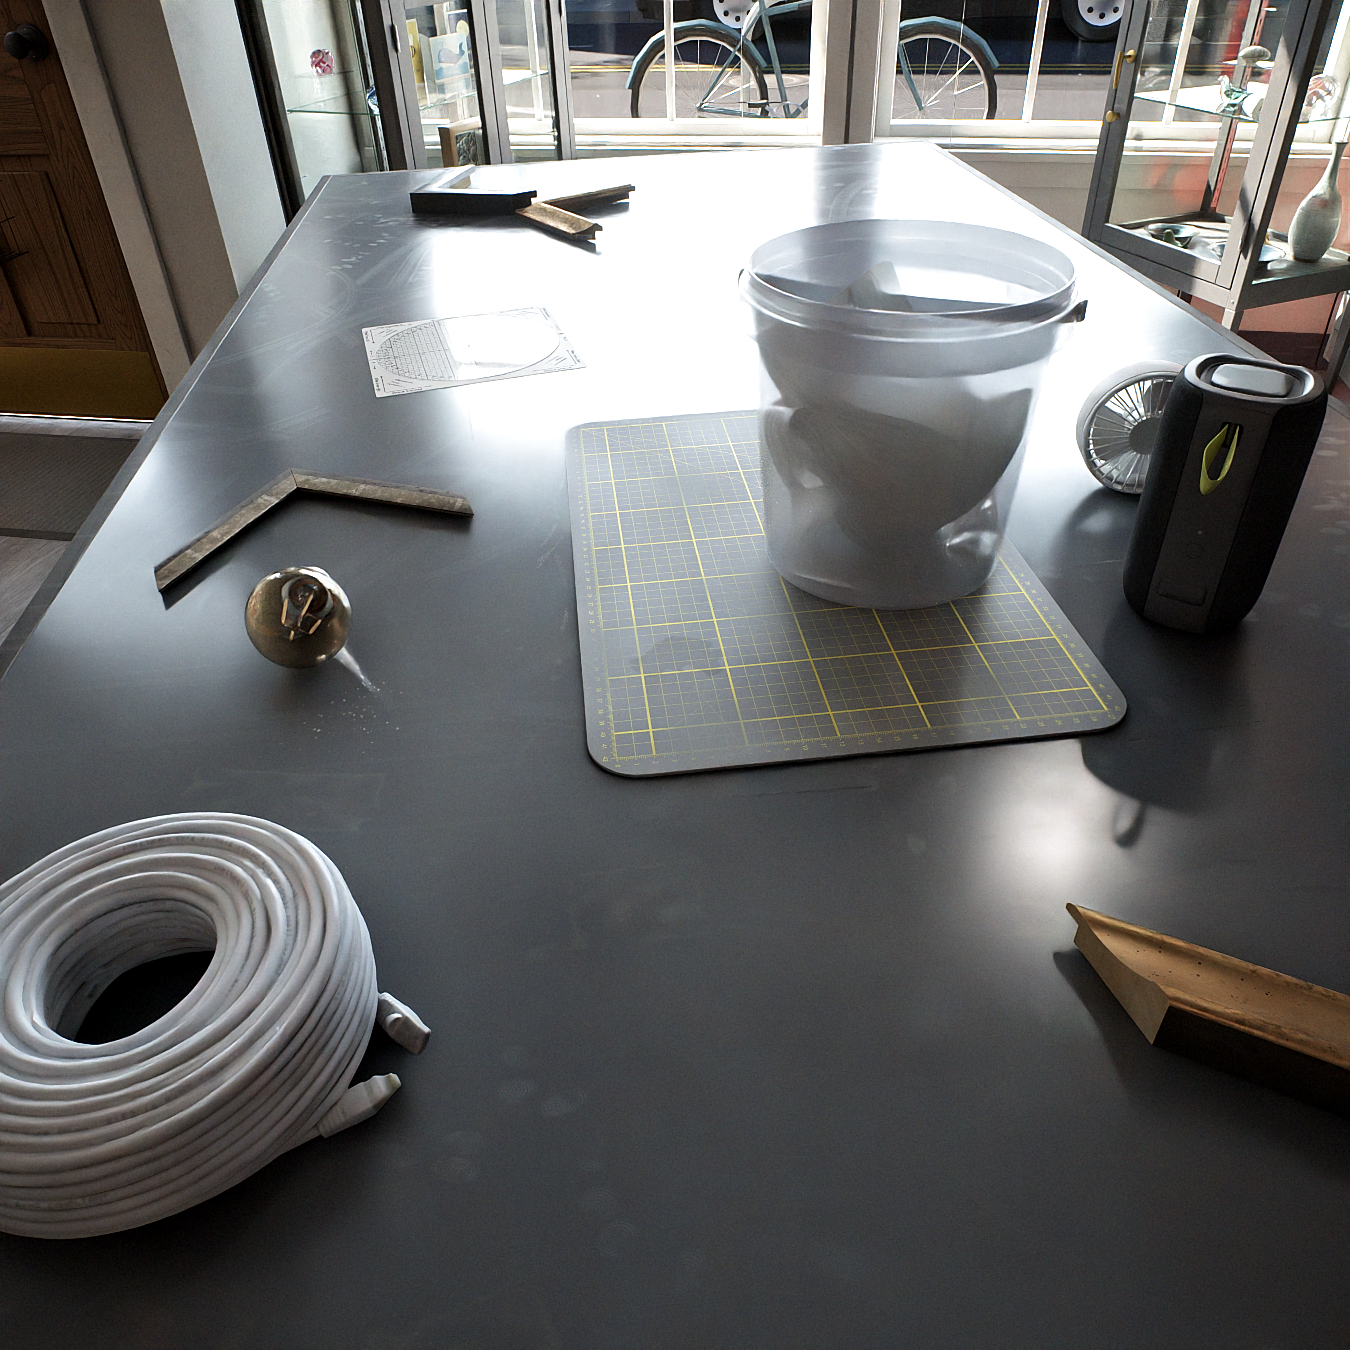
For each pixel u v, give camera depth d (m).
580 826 0.522
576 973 0.452
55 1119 0.343
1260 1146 0.380
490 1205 0.373
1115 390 0.729
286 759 0.569
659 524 0.756
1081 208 3.011
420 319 1.140
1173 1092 0.399
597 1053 0.421
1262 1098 0.395
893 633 0.639
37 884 0.425
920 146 1.776
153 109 2.508
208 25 2.529
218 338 1.114
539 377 0.995
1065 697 0.585
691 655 0.628
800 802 0.530
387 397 0.968
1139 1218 0.362
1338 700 0.580
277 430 0.917
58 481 2.792
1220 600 0.603
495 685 0.616
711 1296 0.347
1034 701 0.583
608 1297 0.347
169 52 2.421
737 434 0.872
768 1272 0.352
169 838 0.444
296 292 1.234
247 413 0.950
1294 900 0.470
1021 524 0.746
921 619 0.650
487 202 1.478
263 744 0.580
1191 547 0.592
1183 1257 0.351
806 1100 0.401
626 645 0.638
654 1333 0.338
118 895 0.424
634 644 0.639
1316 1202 0.363
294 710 0.603
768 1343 0.335
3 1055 0.363
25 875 0.431
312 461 0.865
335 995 0.390
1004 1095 0.400
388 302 1.191
